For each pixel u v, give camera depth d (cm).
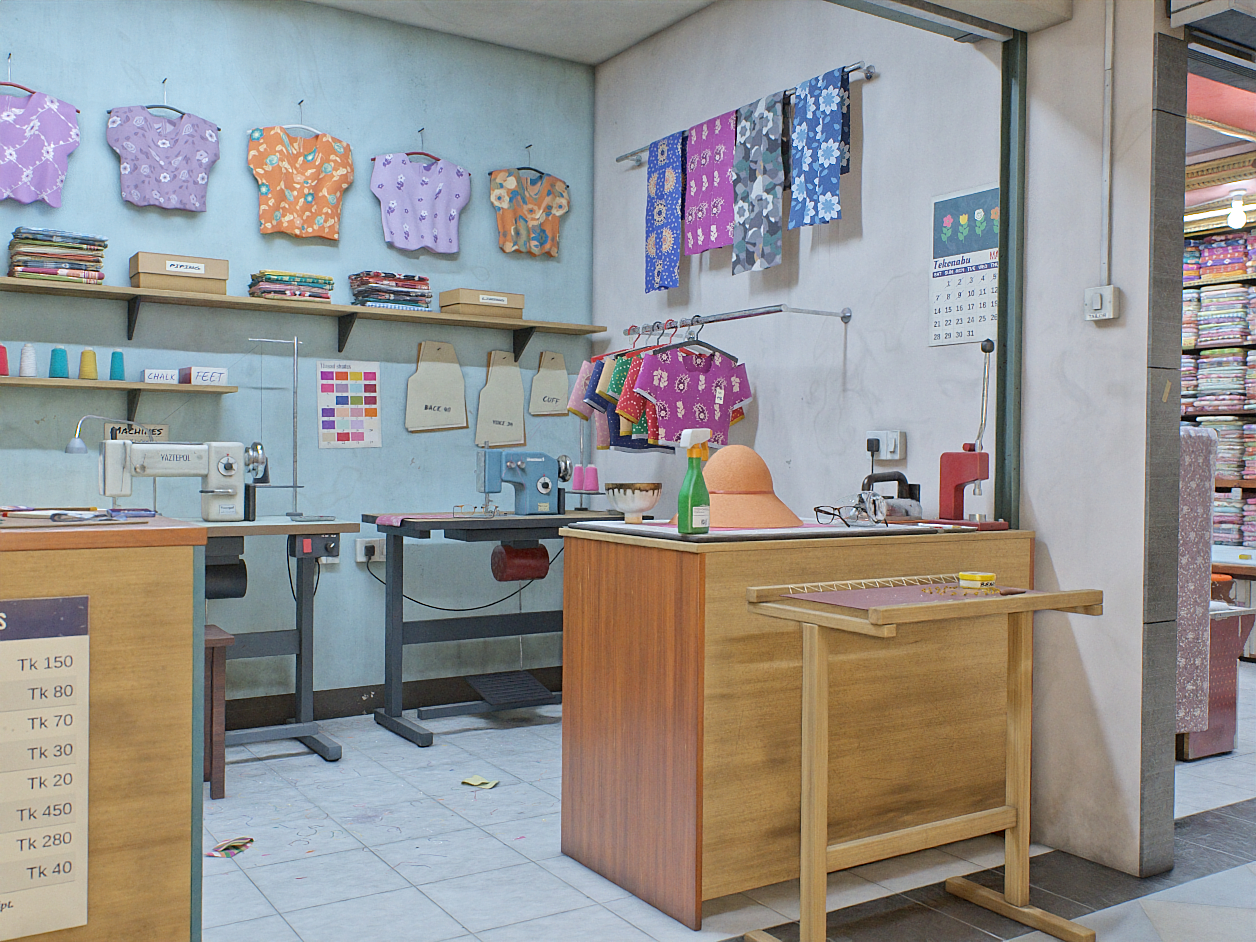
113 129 380.4
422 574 445.7
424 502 445.7
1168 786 278.1
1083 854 286.8
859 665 263.2
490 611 461.6
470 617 426.5
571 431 480.2
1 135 362.1
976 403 314.7
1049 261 295.3
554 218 468.7
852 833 262.9
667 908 247.7
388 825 305.8
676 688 244.9
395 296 416.9
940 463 305.7
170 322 394.8
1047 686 295.6
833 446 361.9
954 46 321.5
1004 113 304.9
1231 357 668.7
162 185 387.5
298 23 416.5
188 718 184.7
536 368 470.8
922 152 331.2
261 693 413.5
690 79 426.1
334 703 428.0
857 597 226.7
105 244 367.2
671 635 246.5
